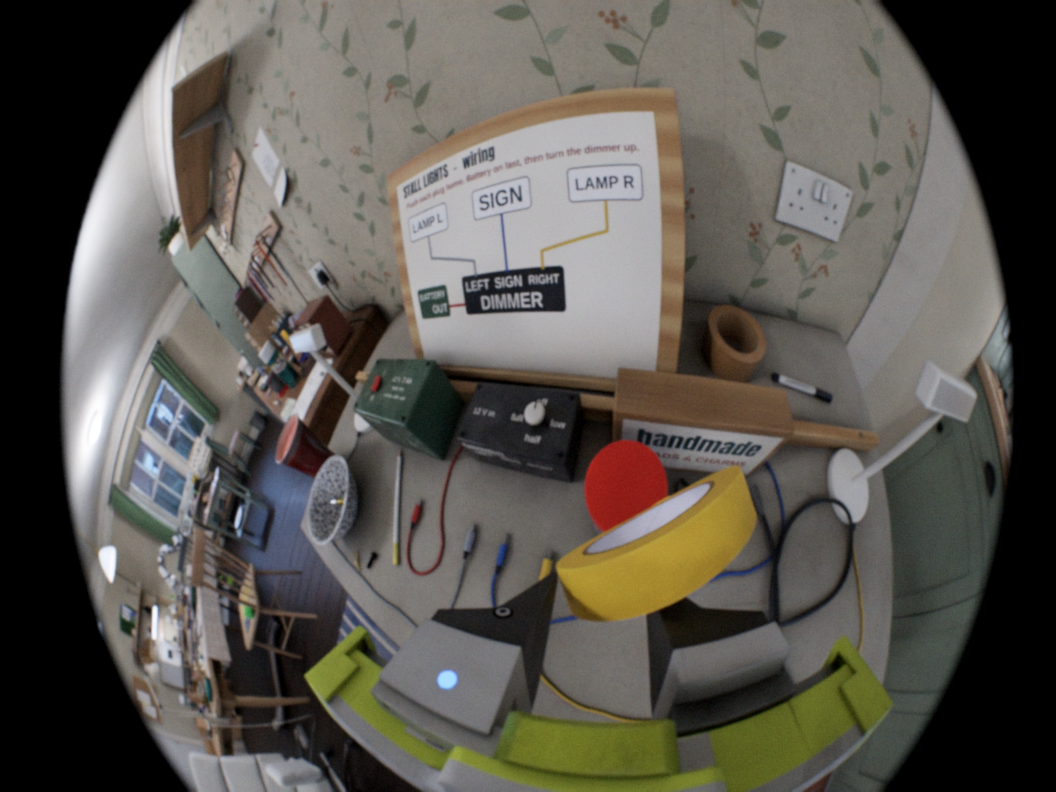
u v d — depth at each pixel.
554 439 0.279
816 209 0.166
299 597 1.042
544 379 0.371
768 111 0.127
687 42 0.118
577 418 0.296
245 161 0.251
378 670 0.051
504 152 0.258
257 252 0.537
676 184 0.210
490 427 0.309
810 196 0.161
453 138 0.266
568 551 0.274
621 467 0.212
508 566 0.282
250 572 0.714
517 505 0.318
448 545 0.312
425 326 0.432
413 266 0.385
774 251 0.262
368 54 0.164
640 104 0.179
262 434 2.452
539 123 0.228
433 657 0.053
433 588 0.285
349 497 0.336
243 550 1.420
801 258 0.237
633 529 0.158
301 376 0.675
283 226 0.474
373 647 0.064
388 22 0.128
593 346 0.336
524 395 0.319
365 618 0.931
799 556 0.168
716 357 0.305
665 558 0.072
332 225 0.470
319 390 0.559
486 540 0.304
